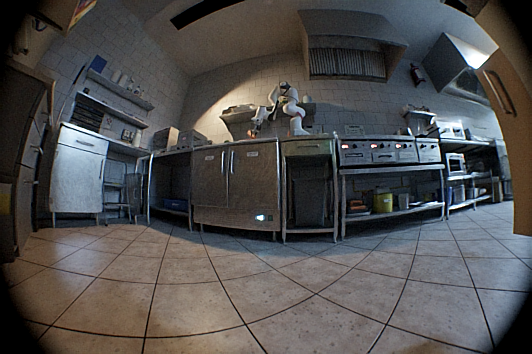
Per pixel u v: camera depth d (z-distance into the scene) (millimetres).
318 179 1228
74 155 549
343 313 291
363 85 1804
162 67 1872
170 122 2318
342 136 1161
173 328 205
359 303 315
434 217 956
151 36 1370
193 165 1426
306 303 385
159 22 1176
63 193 434
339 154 1158
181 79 2438
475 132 989
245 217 1259
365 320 229
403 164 1045
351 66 1712
